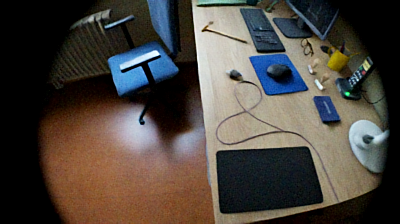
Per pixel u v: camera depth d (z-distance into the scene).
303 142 0.490
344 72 0.657
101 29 1.056
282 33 0.776
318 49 0.730
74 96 1.529
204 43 0.722
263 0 0.988
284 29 0.782
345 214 0.792
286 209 0.399
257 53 0.692
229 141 0.490
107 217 1.018
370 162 0.436
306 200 0.406
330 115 0.522
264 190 0.420
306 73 0.640
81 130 1.338
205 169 1.195
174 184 1.141
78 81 1.634
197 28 0.786
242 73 0.606
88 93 1.545
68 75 1.355
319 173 0.444
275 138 0.496
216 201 0.409
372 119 0.538
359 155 0.453
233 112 0.541
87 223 0.987
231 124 0.518
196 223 1.023
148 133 1.332
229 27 0.794
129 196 1.093
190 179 1.159
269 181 0.431
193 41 1.483
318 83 0.596
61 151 1.237
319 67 0.663
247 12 0.843
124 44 1.322
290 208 0.400
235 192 0.417
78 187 1.104
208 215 1.048
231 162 0.456
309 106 0.558
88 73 1.416
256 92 0.584
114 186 1.122
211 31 0.761
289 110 0.548
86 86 1.593
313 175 0.438
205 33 0.763
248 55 0.684
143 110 1.330
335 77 0.637
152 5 0.899
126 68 0.760
